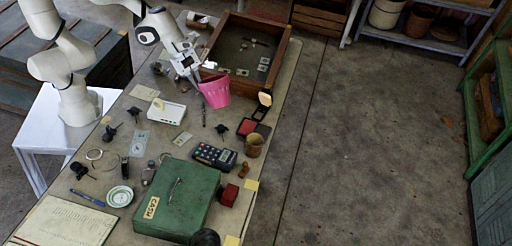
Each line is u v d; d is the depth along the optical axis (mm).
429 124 3213
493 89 3051
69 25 2682
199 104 2063
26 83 2561
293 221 2528
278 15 3769
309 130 3033
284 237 2453
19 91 2640
